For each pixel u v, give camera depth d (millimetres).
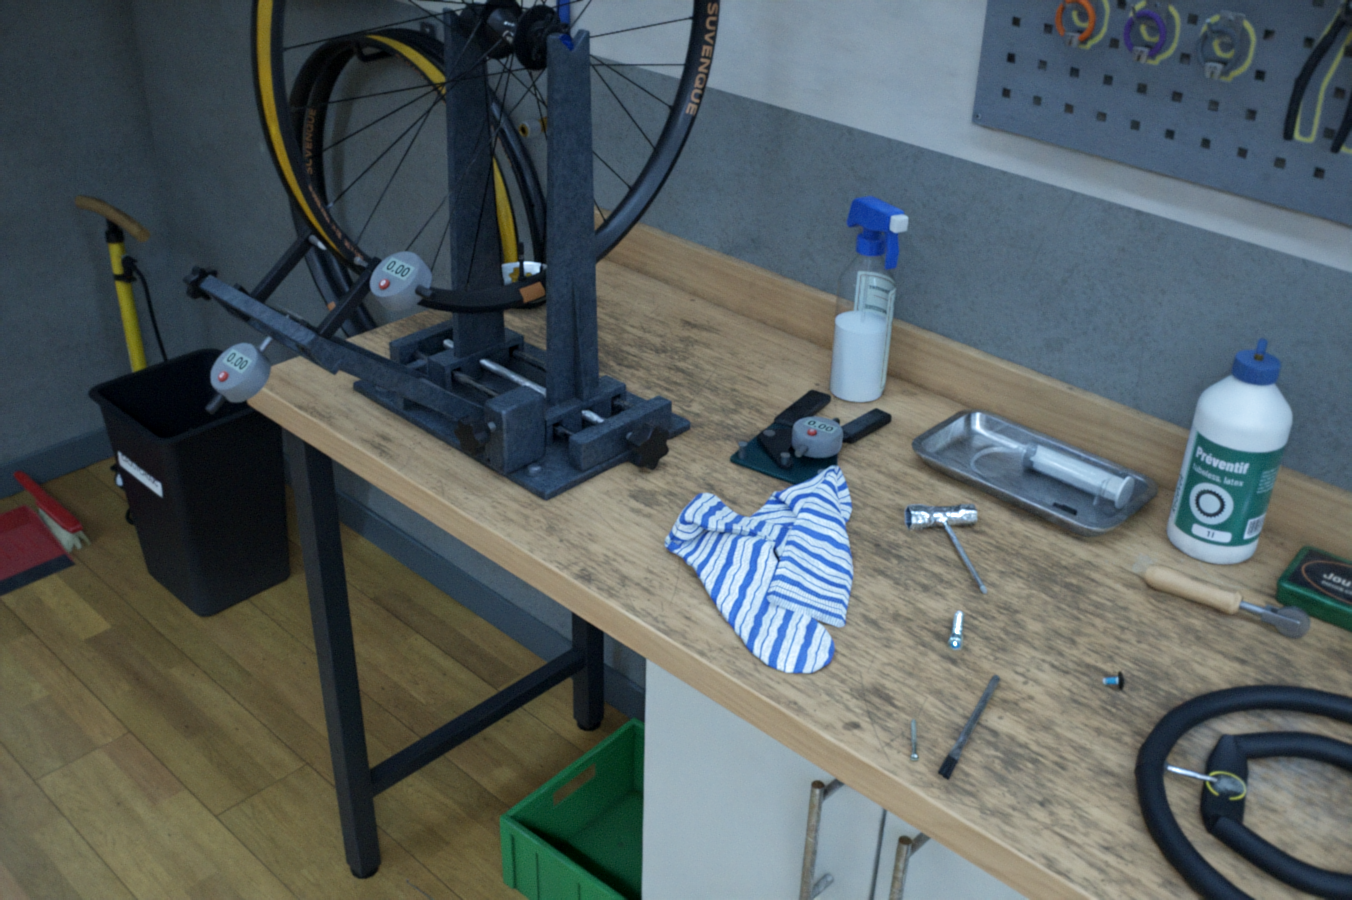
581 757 2132
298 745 2353
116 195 2944
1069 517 1400
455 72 1466
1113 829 1060
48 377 2984
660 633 1262
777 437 1554
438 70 2044
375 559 2837
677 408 1633
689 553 1352
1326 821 1070
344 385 1664
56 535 2860
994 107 1484
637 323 1834
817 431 1518
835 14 1605
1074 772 1114
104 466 3127
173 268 3112
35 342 2932
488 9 1398
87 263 2953
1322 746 1118
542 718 2429
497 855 2150
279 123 1225
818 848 1302
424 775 2299
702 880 1465
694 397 1658
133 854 2128
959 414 1584
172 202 3001
